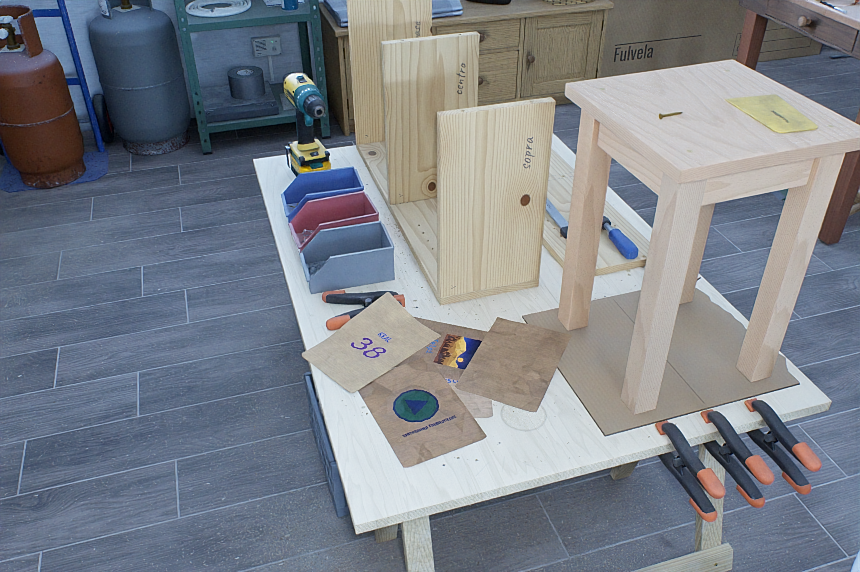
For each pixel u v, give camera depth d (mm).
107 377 2059
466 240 1382
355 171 1728
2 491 1750
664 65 3808
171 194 2866
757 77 1181
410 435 1181
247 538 1646
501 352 1335
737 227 2662
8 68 2640
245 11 2968
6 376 2062
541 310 1436
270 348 2151
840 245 2567
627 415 1210
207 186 2915
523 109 1269
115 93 2963
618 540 1639
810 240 1122
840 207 2475
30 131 2749
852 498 1726
